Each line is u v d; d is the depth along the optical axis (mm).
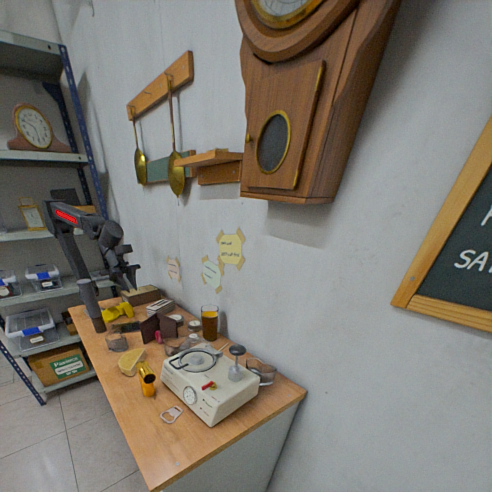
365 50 299
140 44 718
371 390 509
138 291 1198
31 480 1338
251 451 689
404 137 331
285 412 677
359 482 633
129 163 1078
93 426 1645
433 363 399
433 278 354
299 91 331
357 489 648
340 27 282
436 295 358
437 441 438
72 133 1388
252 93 399
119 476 1346
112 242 756
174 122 720
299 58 326
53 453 1477
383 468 555
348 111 338
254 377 596
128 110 882
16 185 1388
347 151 380
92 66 1031
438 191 323
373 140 359
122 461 1422
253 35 352
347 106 332
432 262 343
